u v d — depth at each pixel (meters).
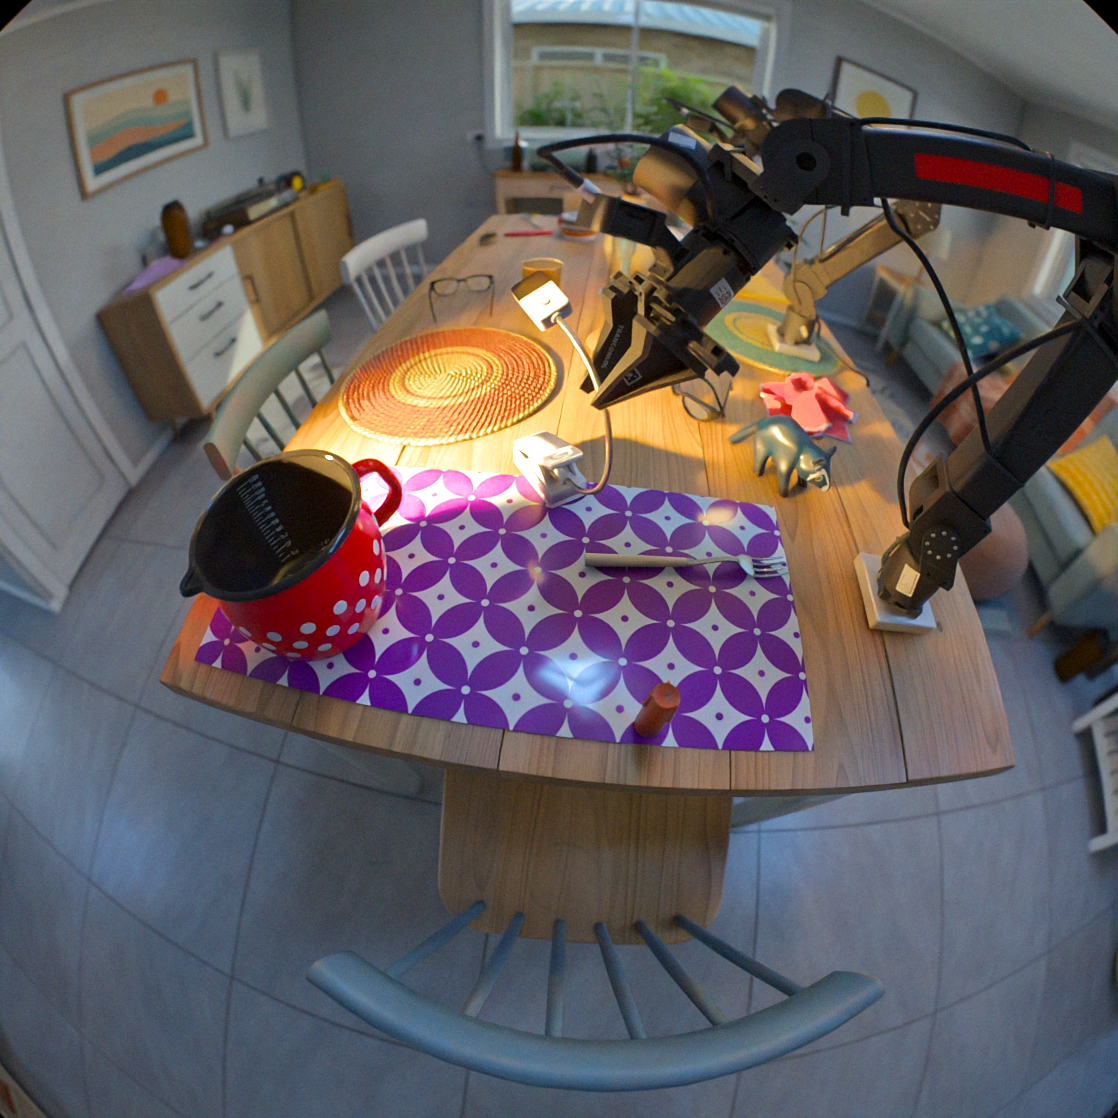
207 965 0.651
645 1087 0.161
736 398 0.624
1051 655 1.177
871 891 0.819
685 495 0.500
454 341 0.687
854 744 0.339
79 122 0.469
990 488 0.260
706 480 0.517
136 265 1.217
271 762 0.995
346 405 0.585
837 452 0.567
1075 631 1.237
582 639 0.397
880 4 0.719
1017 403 0.215
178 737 0.995
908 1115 0.360
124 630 1.171
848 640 0.399
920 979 0.641
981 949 0.638
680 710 0.361
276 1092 0.475
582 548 0.453
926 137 0.130
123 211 0.996
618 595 0.423
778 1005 0.222
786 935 0.784
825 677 0.377
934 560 0.320
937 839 0.869
